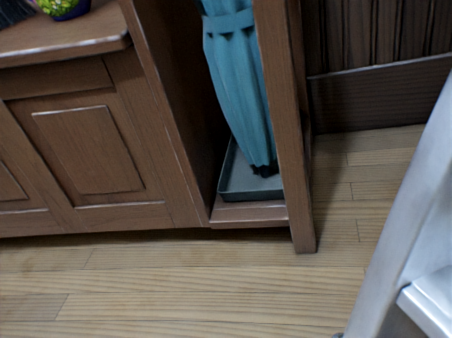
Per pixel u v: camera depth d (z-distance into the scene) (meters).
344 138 0.998
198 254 0.798
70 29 0.594
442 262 0.332
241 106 0.659
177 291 0.738
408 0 0.816
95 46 0.527
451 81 0.266
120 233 0.907
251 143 0.710
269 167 0.821
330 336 0.608
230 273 0.741
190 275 0.760
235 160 0.869
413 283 0.330
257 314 0.663
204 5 0.565
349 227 0.765
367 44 0.879
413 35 0.854
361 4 0.832
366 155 0.925
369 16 0.844
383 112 0.965
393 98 0.940
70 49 0.537
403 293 0.327
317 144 1.004
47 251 0.918
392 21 0.844
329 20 0.859
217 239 0.819
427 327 0.310
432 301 0.316
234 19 0.569
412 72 0.896
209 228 0.850
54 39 0.566
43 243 0.945
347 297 0.651
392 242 0.323
